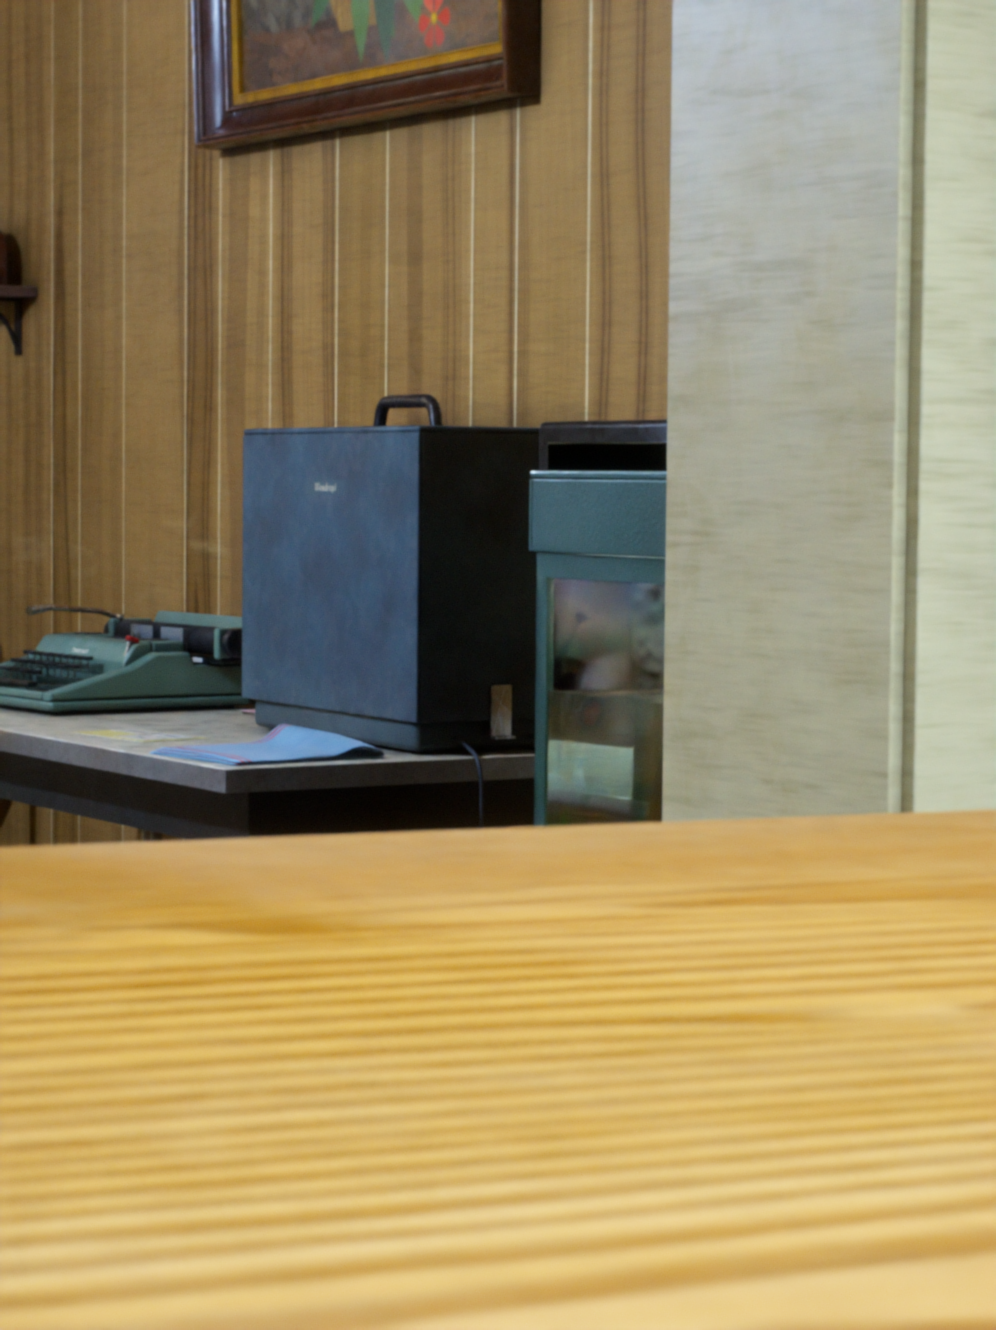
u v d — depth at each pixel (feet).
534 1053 1.210
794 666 5.615
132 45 15.303
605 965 1.430
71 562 16.028
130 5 15.311
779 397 5.632
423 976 1.394
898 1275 0.877
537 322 12.383
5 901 1.626
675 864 1.806
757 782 5.714
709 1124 1.080
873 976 1.405
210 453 14.725
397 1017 1.288
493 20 12.547
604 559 6.912
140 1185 0.980
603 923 1.565
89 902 1.625
